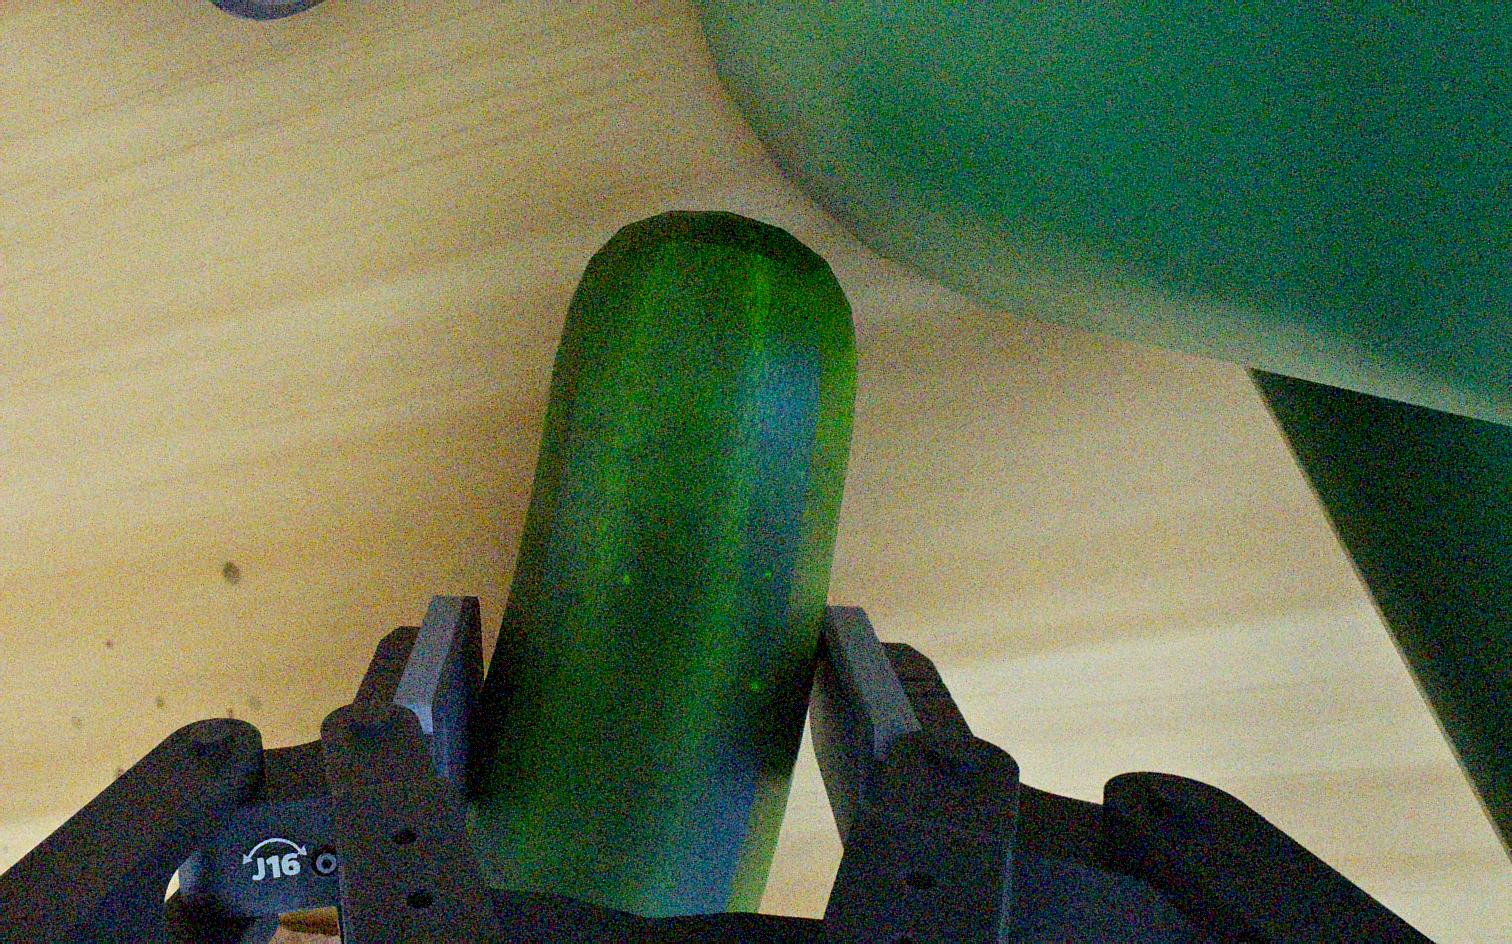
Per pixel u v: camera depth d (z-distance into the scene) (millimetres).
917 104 77
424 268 192
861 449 173
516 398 190
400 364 196
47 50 211
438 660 156
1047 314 127
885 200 119
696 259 143
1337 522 116
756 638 144
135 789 129
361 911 99
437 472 196
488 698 164
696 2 166
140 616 219
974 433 168
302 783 137
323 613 206
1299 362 73
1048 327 163
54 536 223
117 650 222
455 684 153
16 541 226
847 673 143
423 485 197
